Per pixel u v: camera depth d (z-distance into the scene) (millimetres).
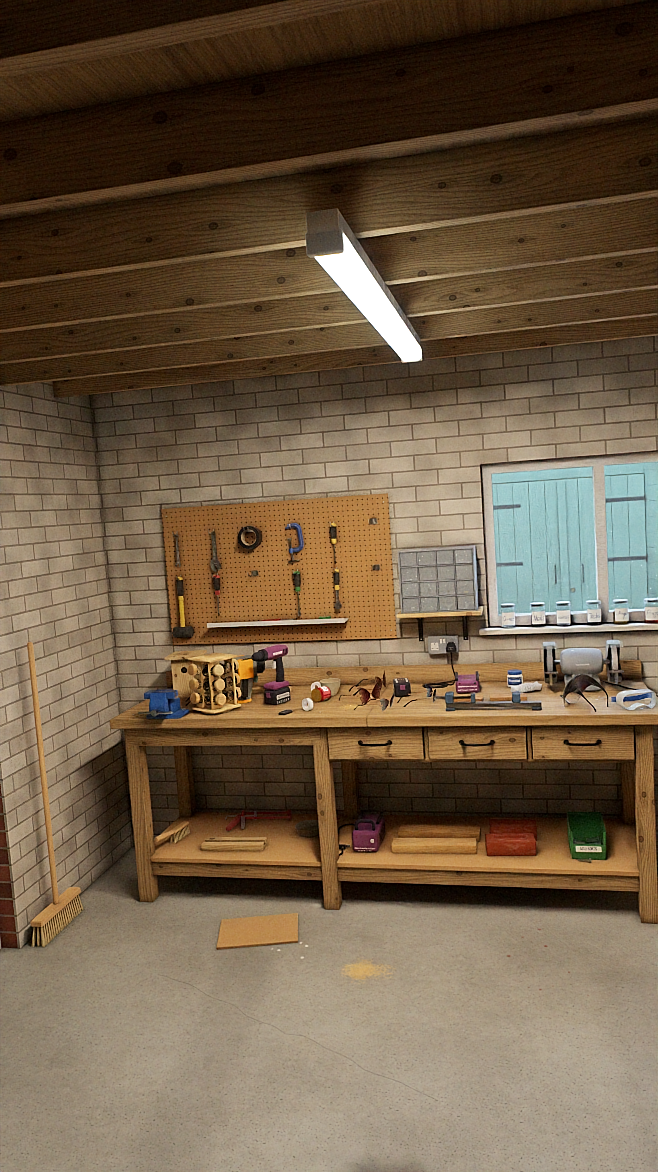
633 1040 2757
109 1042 2931
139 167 1557
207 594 4392
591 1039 2775
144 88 1516
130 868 4378
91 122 1568
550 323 3130
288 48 1416
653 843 3443
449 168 1867
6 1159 2425
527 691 3824
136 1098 2640
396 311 2582
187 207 2004
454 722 3515
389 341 2795
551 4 1341
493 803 4208
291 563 4276
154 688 4540
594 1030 2820
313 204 1940
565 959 3257
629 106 1383
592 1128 2391
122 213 2040
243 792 4493
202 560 4378
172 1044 2896
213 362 3438
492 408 4002
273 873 3843
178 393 4331
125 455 4430
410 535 4152
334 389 4155
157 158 1548
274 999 3120
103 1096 2659
